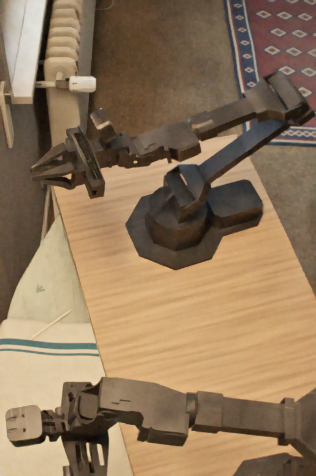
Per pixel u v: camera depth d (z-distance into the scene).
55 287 1.628
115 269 1.567
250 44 3.265
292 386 1.394
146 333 1.480
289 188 2.806
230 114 1.340
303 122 1.351
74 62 2.248
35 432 0.929
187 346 1.458
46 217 2.739
